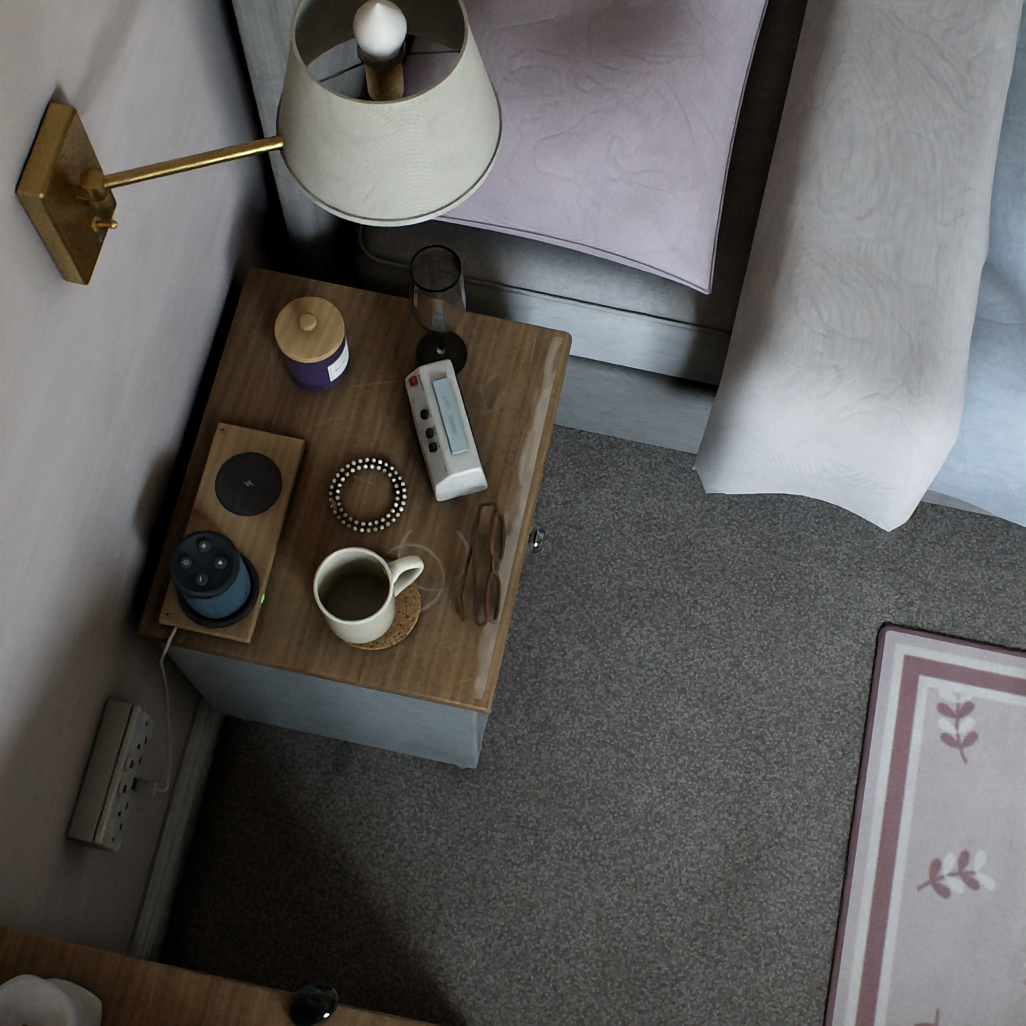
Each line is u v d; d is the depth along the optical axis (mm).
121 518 1573
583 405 2207
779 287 1779
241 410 1744
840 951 2130
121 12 1282
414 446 1742
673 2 1864
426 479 1729
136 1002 1203
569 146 1783
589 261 1936
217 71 1584
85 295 1338
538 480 1742
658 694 2246
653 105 1799
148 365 1559
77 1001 1163
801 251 1795
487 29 1819
